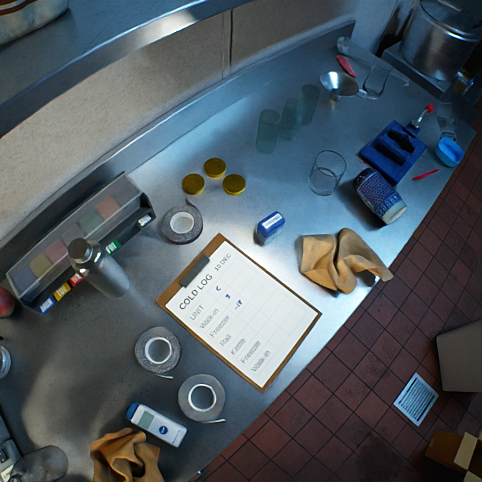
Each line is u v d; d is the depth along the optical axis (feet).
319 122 3.151
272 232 2.384
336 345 5.180
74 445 1.846
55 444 1.830
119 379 2.083
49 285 2.163
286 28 2.931
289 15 2.789
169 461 1.876
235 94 3.092
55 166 2.125
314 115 3.188
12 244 2.145
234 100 3.159
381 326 5.342
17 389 1.955
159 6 0.938
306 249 2.474
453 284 5.735
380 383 4.936
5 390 1.938
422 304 5.539
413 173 2.980
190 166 2.829
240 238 2.576
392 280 5.702
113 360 2.134
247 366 2.173
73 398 1.988
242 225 2.623
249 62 2.974
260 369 2.169
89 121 2.096
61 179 2.262
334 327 2.331
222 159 2.878
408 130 2.983
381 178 2.570
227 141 2.968
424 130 3.266
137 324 2.254
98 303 2.292
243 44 2.697
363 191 2.625
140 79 2.175
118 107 2.218
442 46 3.813
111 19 0.899
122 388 2.059
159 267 2.439
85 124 2.087
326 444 4.504
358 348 5.172
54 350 2.114
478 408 4.728
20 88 0.746
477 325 4.079
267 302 2.366
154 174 2.776
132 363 2.138
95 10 0.930
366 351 5.156
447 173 3.031
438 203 6.500
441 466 4.310
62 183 2.299
